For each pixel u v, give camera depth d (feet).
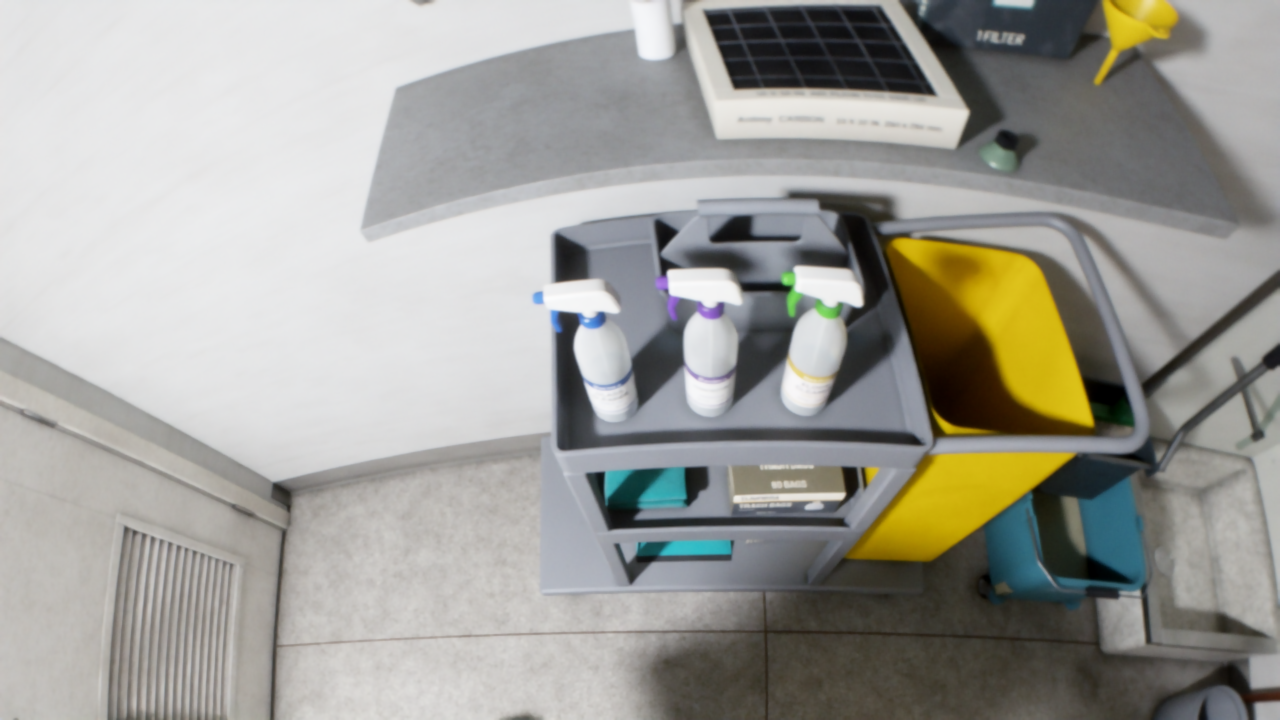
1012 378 2.234
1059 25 0.657
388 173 1.560
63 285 2.430
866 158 1.058
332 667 6.192
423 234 2.629
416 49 1.404
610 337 1.934
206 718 5.460
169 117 1.511
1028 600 4.048
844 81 0.933
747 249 1.993
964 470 2.231
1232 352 1.655
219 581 5.513
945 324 2.434
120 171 1.735
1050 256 1.813
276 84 1.483
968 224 1.692
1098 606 3.736
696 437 2.392
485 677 5.646
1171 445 2.089
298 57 1.363
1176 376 2.118
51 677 3.662
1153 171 0.709
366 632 6.070
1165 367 1.712
